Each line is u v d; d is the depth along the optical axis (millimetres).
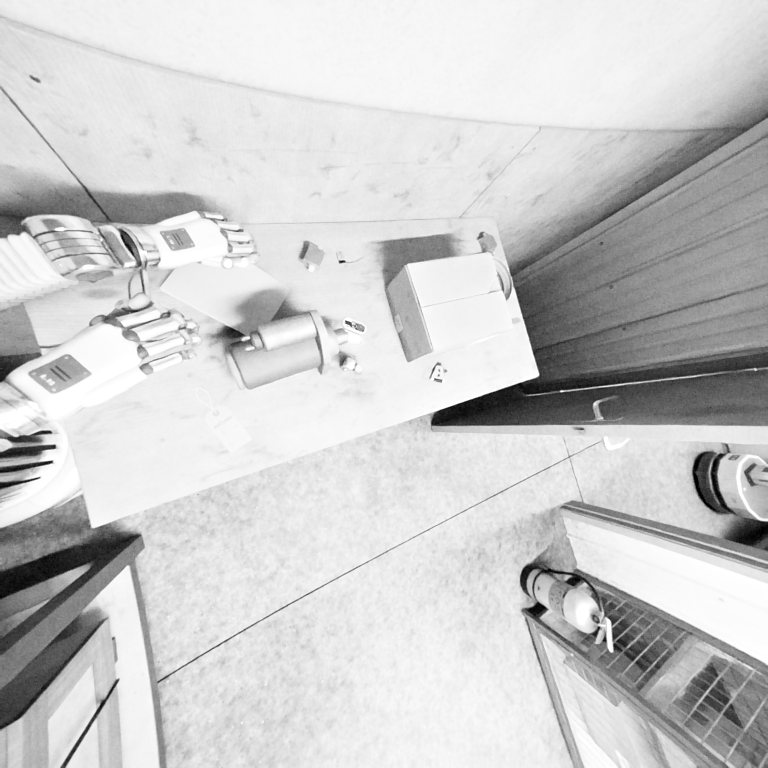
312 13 463
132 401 676
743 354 1310
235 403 750
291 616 1523
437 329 815
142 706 1183
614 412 1101
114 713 1101
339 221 920
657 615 1826
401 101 617
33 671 975
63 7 420
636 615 1948
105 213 698
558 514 2269
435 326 814
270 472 1562
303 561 1571
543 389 2131
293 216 840
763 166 1190
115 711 1106
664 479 2779
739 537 3038
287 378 804
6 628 1092
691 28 707
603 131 897
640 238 1493
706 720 1542
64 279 483
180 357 451
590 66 690
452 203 1000
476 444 2068
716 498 2812
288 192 749
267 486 1549
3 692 936
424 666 1748
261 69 506
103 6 422
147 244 507
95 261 456
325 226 897
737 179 1237
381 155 718
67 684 934
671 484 2804
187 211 727
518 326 1145
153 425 684
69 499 1203
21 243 451
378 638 1669
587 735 1981
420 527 1839
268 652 1472
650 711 1434
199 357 733
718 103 987
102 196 644
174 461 691
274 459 768
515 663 1973
